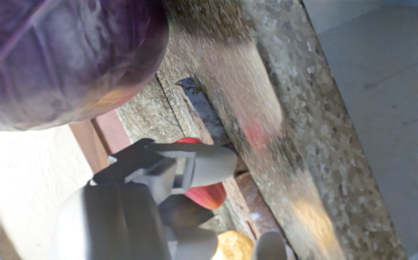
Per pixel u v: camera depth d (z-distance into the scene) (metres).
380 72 0.495
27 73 0.230
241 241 0.426
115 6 0.250
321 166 0.190
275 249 0.194
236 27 0.194
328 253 0.221
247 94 0.228
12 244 0.632
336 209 0.193
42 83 0.233
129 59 0.258
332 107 0.191
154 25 0.273
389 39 0.589
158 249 0.145
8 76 0.231
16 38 0.229
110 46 0.246
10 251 0.632
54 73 0.233
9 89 0.232
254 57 0.190
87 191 0.167
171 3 0.305
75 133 0.645
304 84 0.186
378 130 0.379
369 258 0.198
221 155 0.236
